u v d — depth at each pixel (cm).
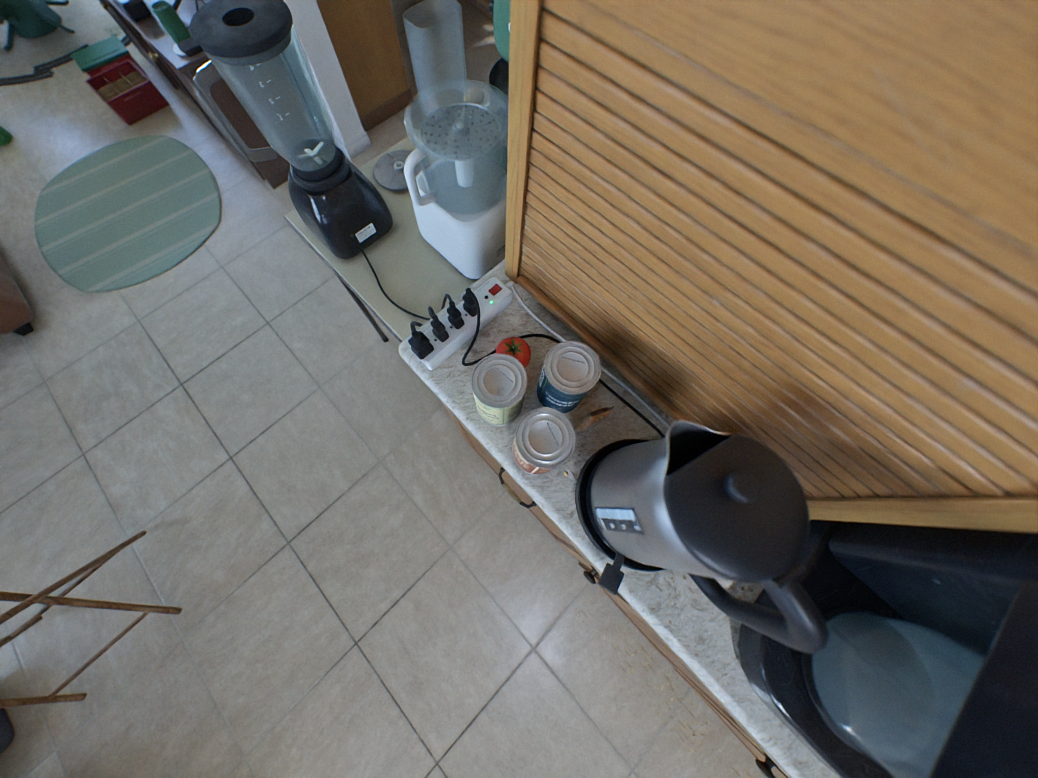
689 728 112.8
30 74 223.8
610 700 115.4
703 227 30.0
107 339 161.2
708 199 28.0
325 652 120.3
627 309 44.9
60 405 150.7
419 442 144.3
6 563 130.2
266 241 179.5
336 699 115.9
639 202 32.9
